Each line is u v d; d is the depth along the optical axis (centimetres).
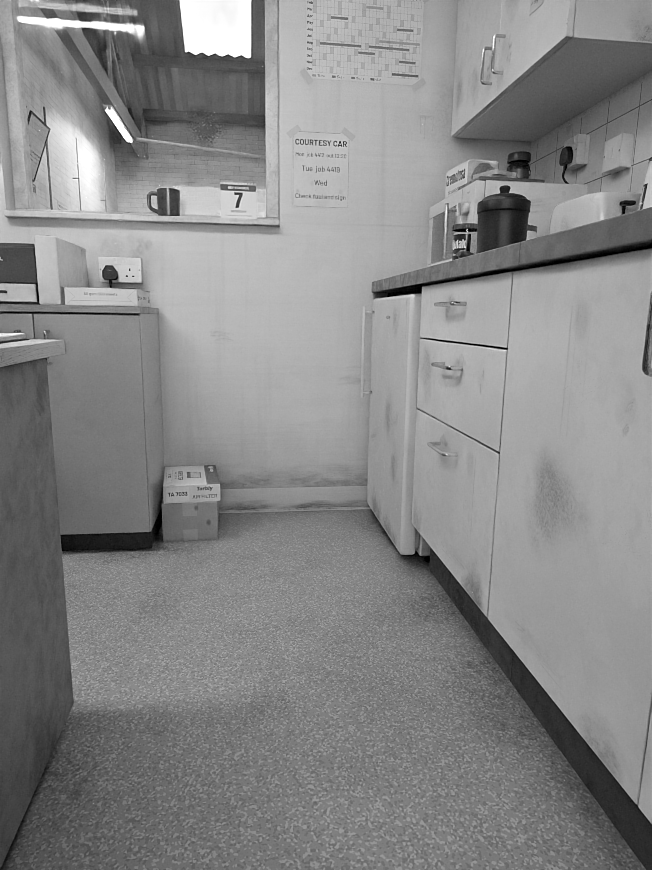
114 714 118.7
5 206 208.3
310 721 117.5
